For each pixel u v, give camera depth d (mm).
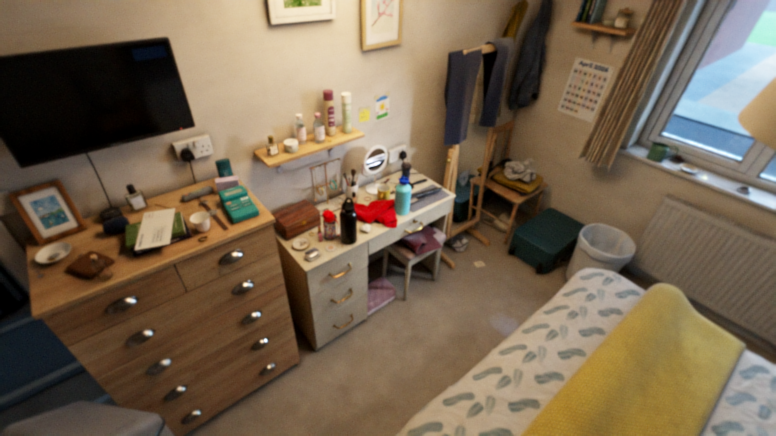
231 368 1830
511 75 2883
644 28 2134
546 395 1475
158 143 1525
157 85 1312
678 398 1457
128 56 1219
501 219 3372
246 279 1598
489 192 3387
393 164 2527
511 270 2903
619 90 2349
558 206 3213
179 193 1632
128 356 1415
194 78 1489
